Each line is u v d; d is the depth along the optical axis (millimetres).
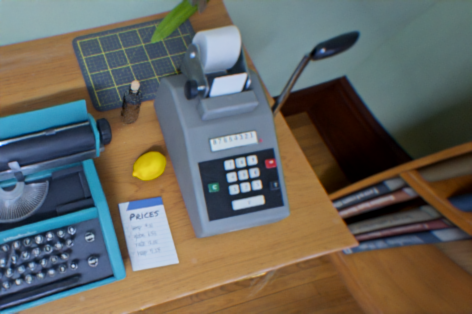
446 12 1222
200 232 559
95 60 720
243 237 602
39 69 712
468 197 967
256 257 591
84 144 515
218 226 547
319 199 630
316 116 1562
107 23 788
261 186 552
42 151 503
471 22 1192
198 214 550
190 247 593
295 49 1134
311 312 1302
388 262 1288
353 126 1421
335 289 1334
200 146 541
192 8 681
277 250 596
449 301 1254
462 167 962
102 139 518
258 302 1308
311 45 1148
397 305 1240
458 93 1211
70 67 716
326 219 617
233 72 538
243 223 552
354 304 1318
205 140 542
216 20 768
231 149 546
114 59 722
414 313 1235
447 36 1219
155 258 578
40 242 502
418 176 1016
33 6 695
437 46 1232
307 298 1319
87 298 559
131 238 589
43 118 511
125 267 578
